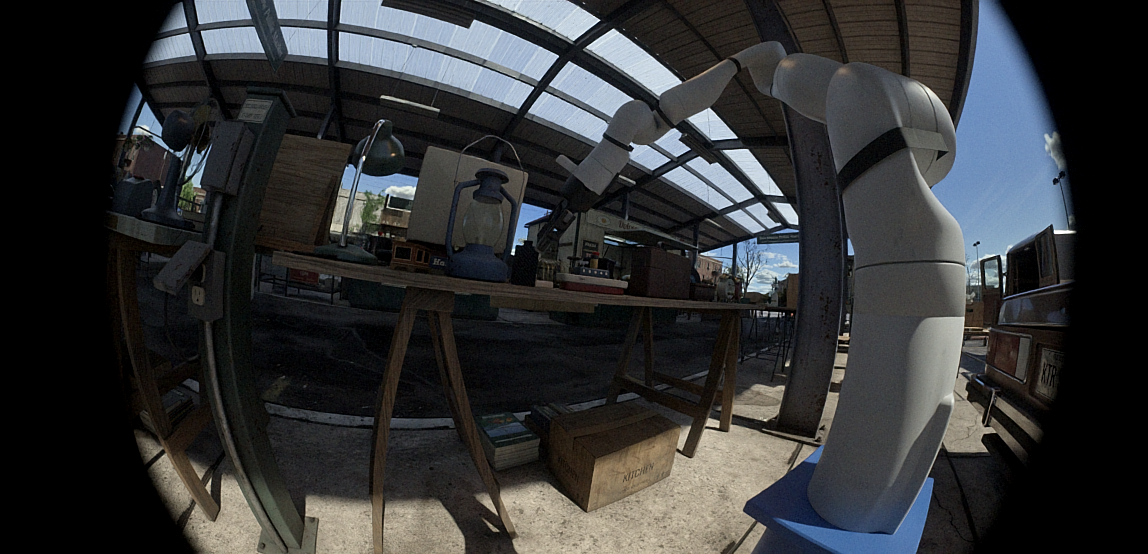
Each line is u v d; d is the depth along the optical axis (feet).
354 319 8.363
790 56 0.776
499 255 2.649
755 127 18.885
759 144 20.280
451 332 1.550
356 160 1.555
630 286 2.961
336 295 12.185
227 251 0.619
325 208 1.585
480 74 16.674
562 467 2.705
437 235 2.374
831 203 3.832
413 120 20.040
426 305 1.387
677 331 18.797
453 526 1.609
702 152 16.309
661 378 5.440
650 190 35.547
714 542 1.589
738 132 20.872
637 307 5.527
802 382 3.847
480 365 6.946
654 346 12.669
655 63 15.190
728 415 4.106
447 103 18.975
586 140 25.110
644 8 9.452
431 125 21.214
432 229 2.336
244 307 0.786
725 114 18.822
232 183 0.578
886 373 0.273
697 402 5.703
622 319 20.462
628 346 5.294
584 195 1.691
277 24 3.299
